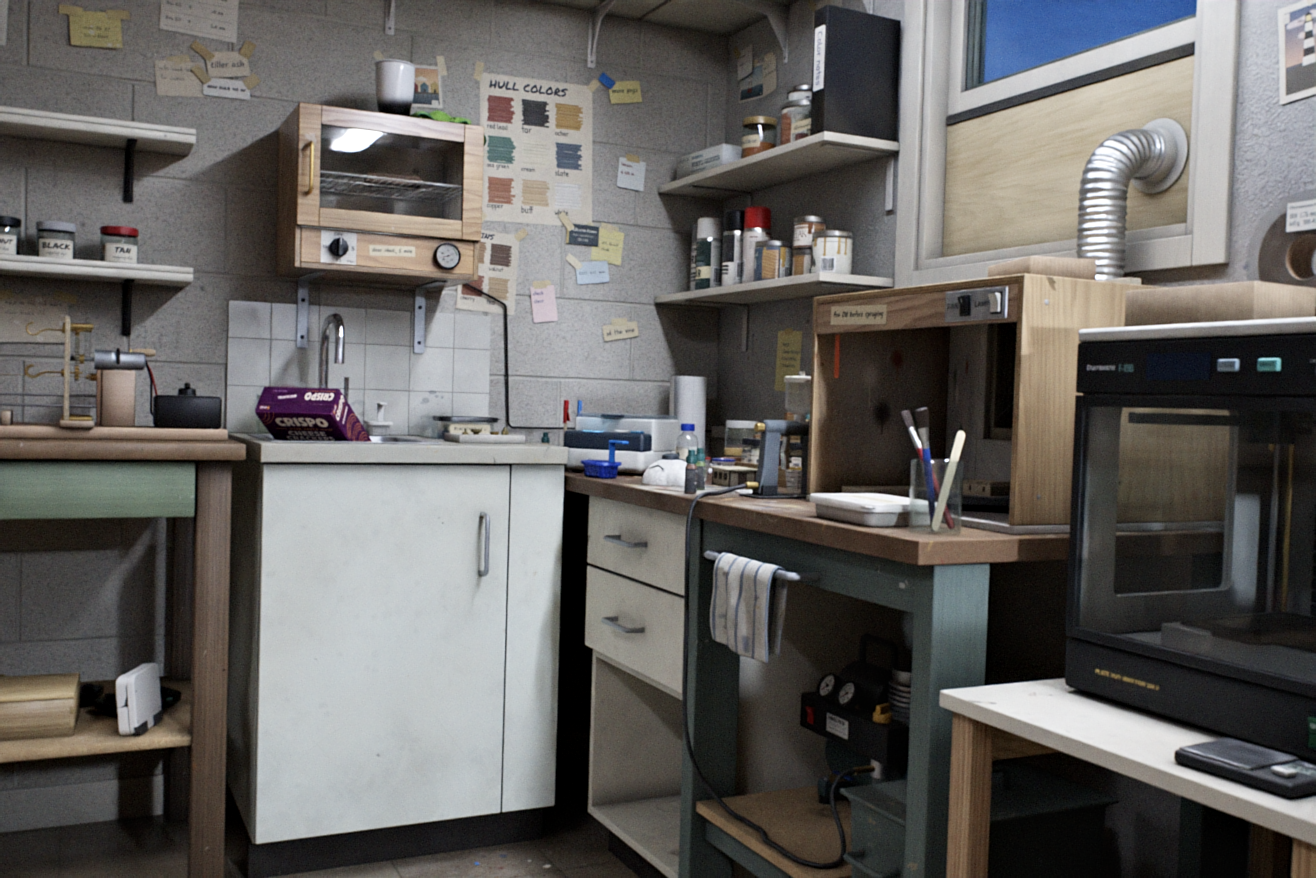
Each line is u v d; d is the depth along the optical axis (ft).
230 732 8.625
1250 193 5.962
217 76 8.840
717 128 10.705
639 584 7.508
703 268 9.999
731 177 9.632
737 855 6.571
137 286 8.678
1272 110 5.859
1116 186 6.359
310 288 9.213
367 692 7.793
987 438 6.791
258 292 9.047
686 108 10.560
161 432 7.347
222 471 7.279
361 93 9.320
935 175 8.234
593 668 8.302
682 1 9.775
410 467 7.853
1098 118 7.037
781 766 7.292
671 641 7.101
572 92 10.080
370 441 8.222
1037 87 7.489
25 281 8.363
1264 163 5.894
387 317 9.456
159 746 7.220
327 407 7.633
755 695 7.188
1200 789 3.721
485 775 8.173
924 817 5.005
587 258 10.211
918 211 8.274
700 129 10.630
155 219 8.713
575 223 10.143
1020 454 5.228
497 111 9.802
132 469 7.028
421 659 7.941
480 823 8.414
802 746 7.353
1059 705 4.644
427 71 9.534
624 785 8.410
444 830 8.301
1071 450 5.358
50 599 8.518
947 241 8.230
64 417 7.080
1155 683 4.464
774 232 9.972
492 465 8.102
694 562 6.856
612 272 10.318
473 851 8.349
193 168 8.810
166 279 8.262
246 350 9.002
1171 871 6.330
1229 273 6.063
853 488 6.524
